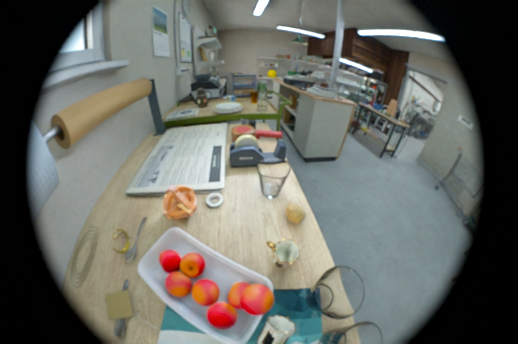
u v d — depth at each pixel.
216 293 0.186
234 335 0.152
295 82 2.056
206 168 0.479
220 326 0.139
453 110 1.055
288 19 2.583
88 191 0.315
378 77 2.806
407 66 1.948
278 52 4.462
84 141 0.297
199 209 0.369
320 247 0.292
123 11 0.253
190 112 0.896
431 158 1.883
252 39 4.055
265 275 0.248
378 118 3.562
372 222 1.227
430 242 0.848
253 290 0.160
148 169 0.466
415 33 0.740
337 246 1.074
